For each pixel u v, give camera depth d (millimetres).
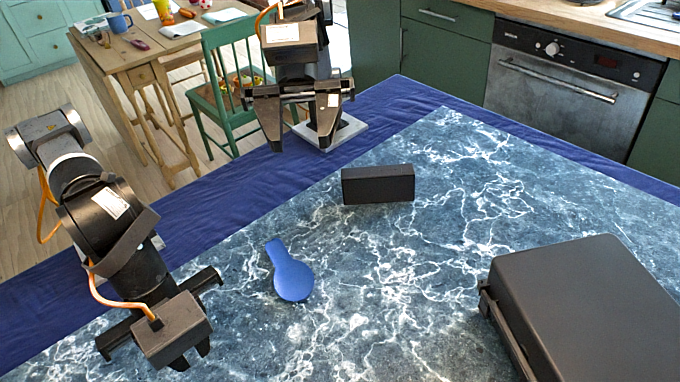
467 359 681
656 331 557
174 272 877
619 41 1295
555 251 671
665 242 811
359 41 2393
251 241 921
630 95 1369
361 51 2421
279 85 565
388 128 1195
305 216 963
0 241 2190
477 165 1037
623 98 1391
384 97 1325
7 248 2145
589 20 1356
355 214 952
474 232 879
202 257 901
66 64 3888
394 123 1211
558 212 897
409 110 1254
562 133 1631
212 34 1725
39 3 3529
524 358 577
